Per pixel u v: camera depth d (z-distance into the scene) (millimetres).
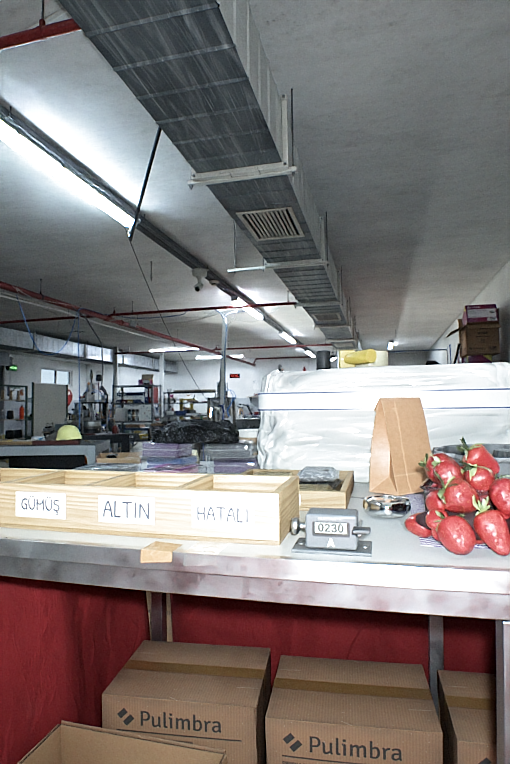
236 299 6601
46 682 1162
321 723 1099
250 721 1167
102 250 4802
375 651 1562
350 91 2385
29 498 751
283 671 1323
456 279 6069
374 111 2553
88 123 2629
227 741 1169
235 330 10027
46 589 1184
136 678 1292
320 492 865
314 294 5113
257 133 2062
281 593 609
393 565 563
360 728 1083
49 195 3525
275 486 818
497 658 569
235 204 2800
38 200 3606
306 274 4327
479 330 5416
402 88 2361
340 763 1086
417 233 4417
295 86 2345
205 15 1417
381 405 1035
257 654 1418
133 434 9795
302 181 2934
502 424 1092
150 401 9764
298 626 1587
